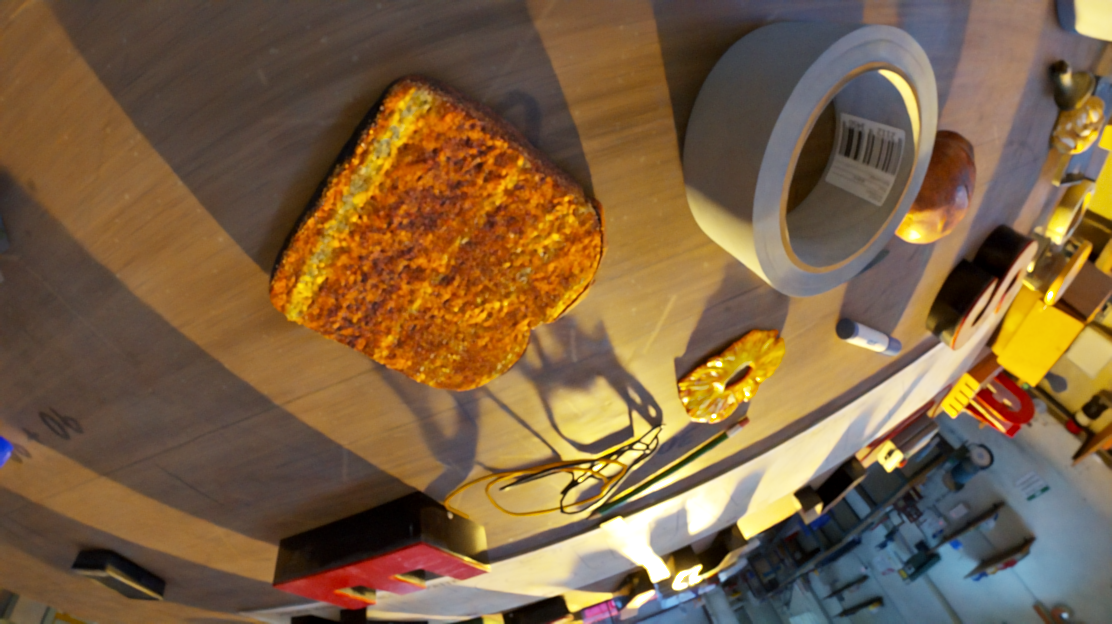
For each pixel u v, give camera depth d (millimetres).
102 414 134
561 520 320
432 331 146
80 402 126
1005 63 145
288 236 114
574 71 114
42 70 58
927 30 125
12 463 129
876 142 131
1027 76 155
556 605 499
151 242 103
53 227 84
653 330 198
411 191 112
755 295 204
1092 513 1038
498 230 128
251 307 131
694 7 107
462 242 128
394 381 173
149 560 228
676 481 335
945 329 289
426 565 226
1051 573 1263
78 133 73
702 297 193
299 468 195
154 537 207
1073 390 1170
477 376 167
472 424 206
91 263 97
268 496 204
